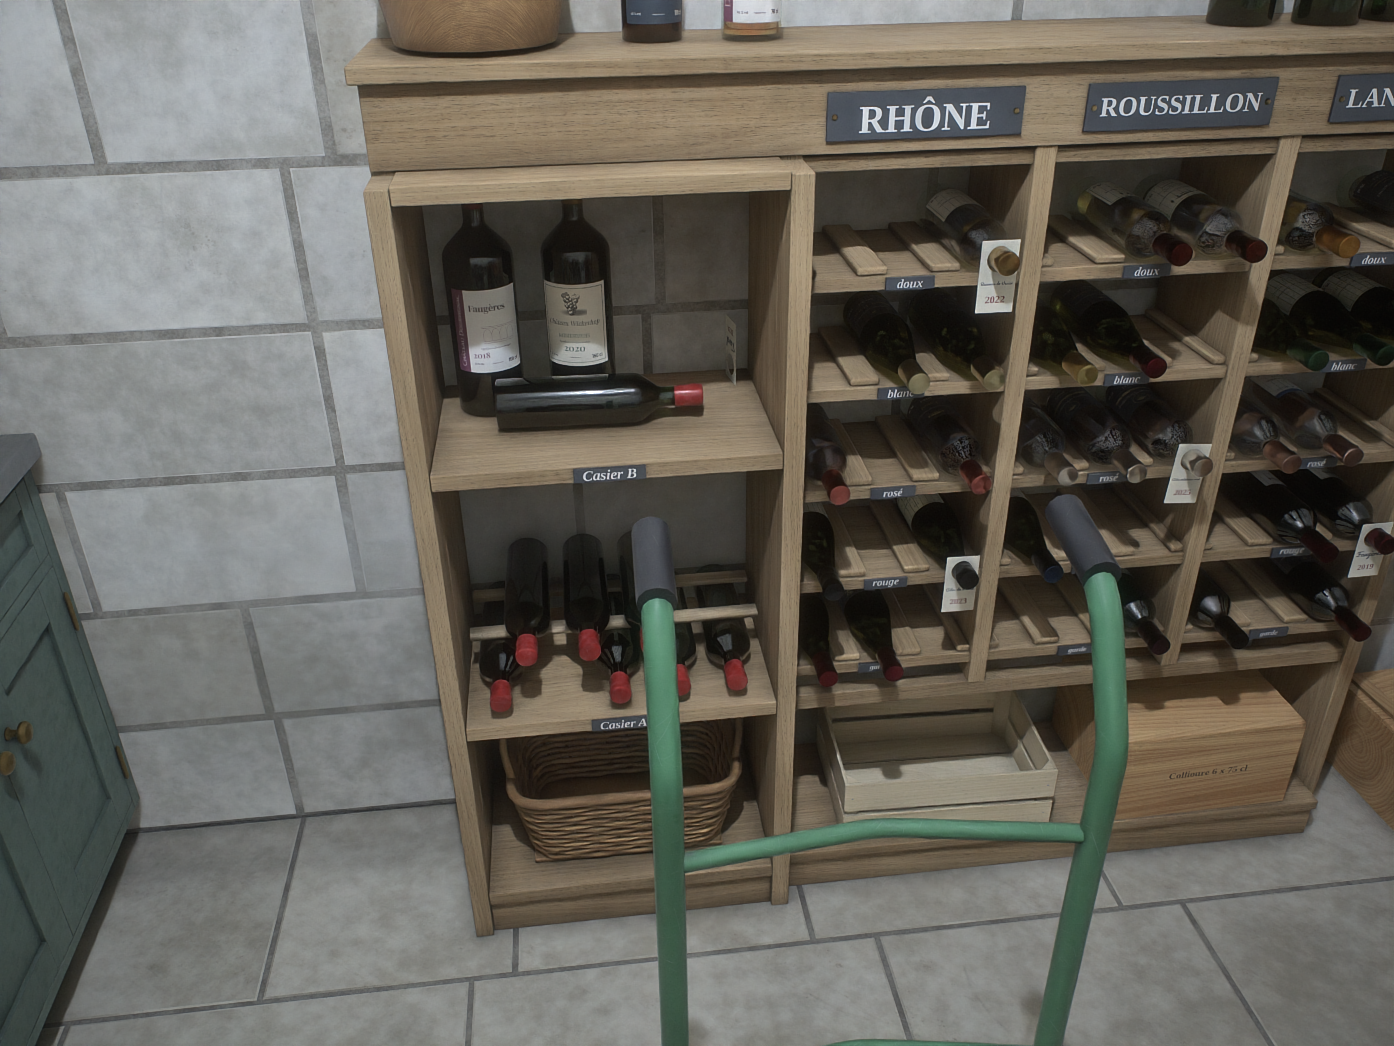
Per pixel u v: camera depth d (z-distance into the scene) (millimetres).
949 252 1687
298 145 1660
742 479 2016
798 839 936
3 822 1667
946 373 1685
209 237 1707
